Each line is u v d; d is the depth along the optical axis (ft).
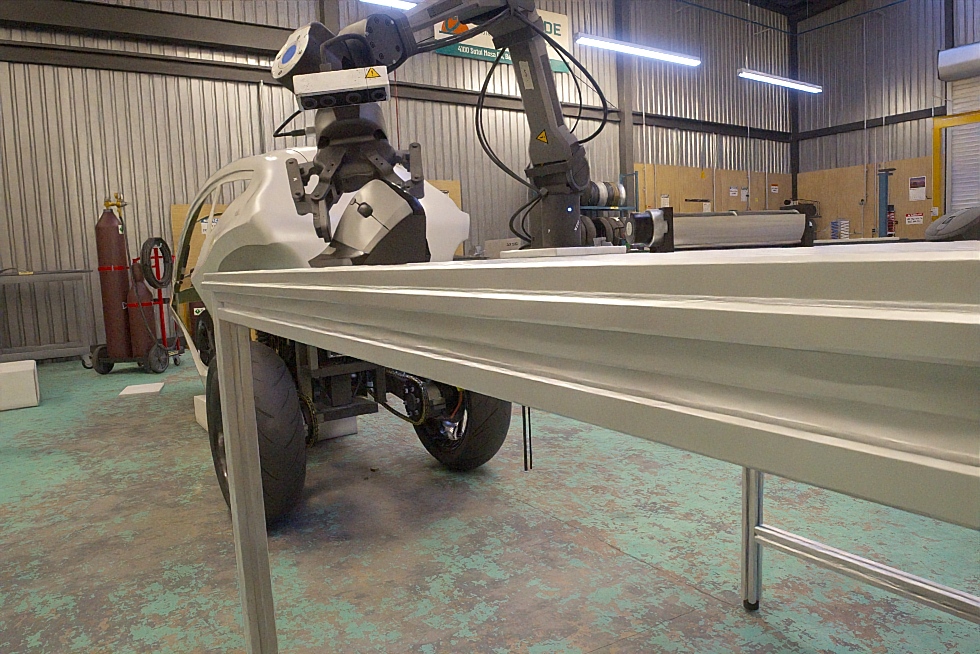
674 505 7.170
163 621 5.160
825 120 42.034
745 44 40.969
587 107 33.770
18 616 5.259
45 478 8.977
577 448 9.477
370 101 2.039
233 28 23.340
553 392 0.791
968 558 5.554
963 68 33.522
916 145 37.394
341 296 1.286
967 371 0.414
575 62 2.844
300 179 2.007
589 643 4.669
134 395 14.869
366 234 1.794
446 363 1.013
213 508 7.650
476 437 7.985
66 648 4.788
